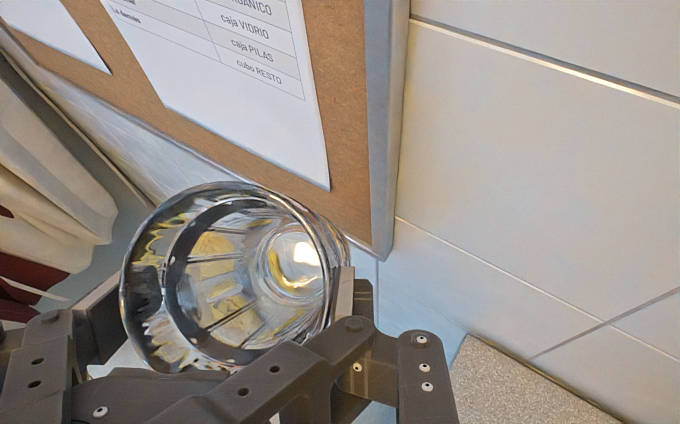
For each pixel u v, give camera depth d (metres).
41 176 0.818
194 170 0.646
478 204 0.275
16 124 0.752
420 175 0.287
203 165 0.592
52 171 0.850
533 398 0.438
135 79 0.428
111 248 1.201
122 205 1.162
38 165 0.813
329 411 0.103
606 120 0.173
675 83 0.146
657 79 0.148
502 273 0.333
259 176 0.447
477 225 0.297
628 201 0.200
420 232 0.360
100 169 1.047
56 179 0.866
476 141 0.228
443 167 0.265
